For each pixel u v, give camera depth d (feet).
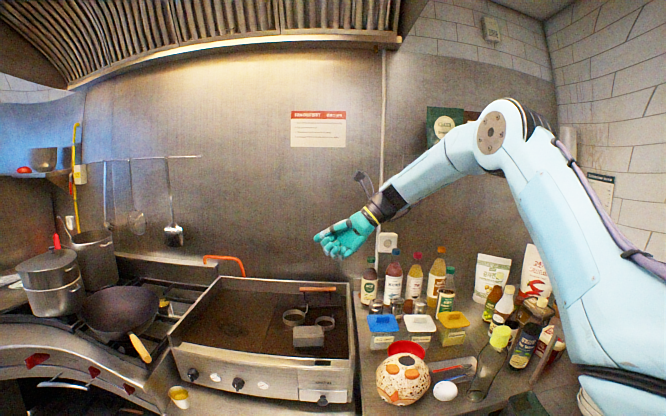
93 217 4.193
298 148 3.850
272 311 3.528
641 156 1.985
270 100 3.740
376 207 2.203
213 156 3.911
